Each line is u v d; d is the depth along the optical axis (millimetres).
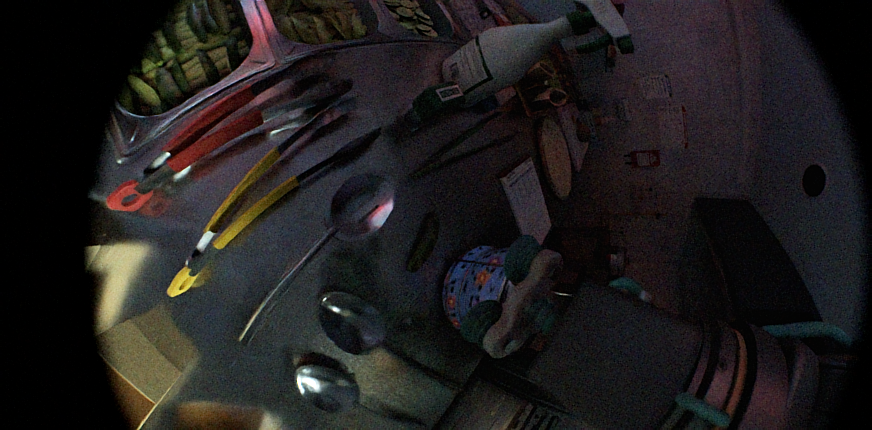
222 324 62
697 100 632
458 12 221
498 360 655
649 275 1935
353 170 165
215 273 62
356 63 132
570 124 700
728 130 555
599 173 1794
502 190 357
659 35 469
